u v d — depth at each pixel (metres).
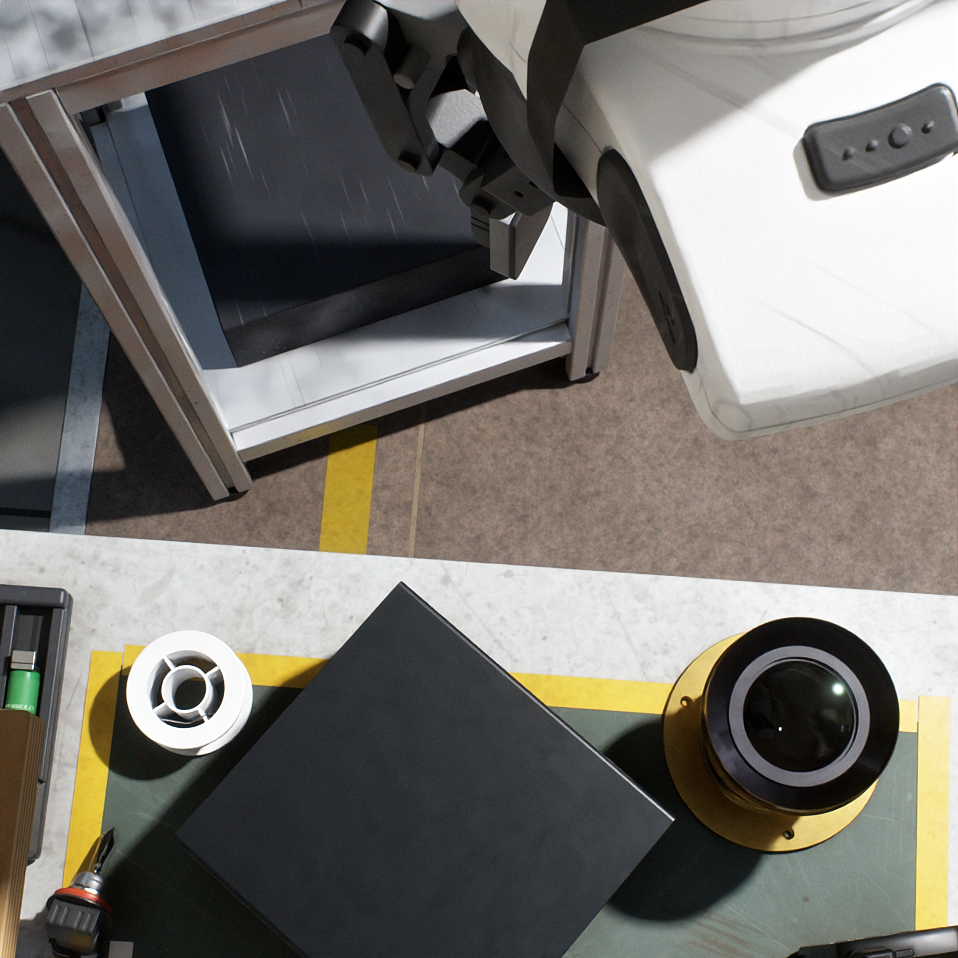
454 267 1.646
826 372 0.255
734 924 0.895
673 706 0.917
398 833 0.821
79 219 1.167
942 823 0.905
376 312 1.685
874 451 1.833
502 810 0.823
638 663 0.926
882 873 0.900
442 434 1.841
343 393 1.696
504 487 1.827
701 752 0.910
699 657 0.923
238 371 1.700
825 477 1.827
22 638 0.920
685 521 1.817
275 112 1.653
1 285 1.883
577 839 0.819
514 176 0.389
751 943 0.892
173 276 1.723
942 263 0.254
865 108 0.253
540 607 0.934
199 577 0.939
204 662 0.928
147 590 0.938
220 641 0.901
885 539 1.811
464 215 1.627
